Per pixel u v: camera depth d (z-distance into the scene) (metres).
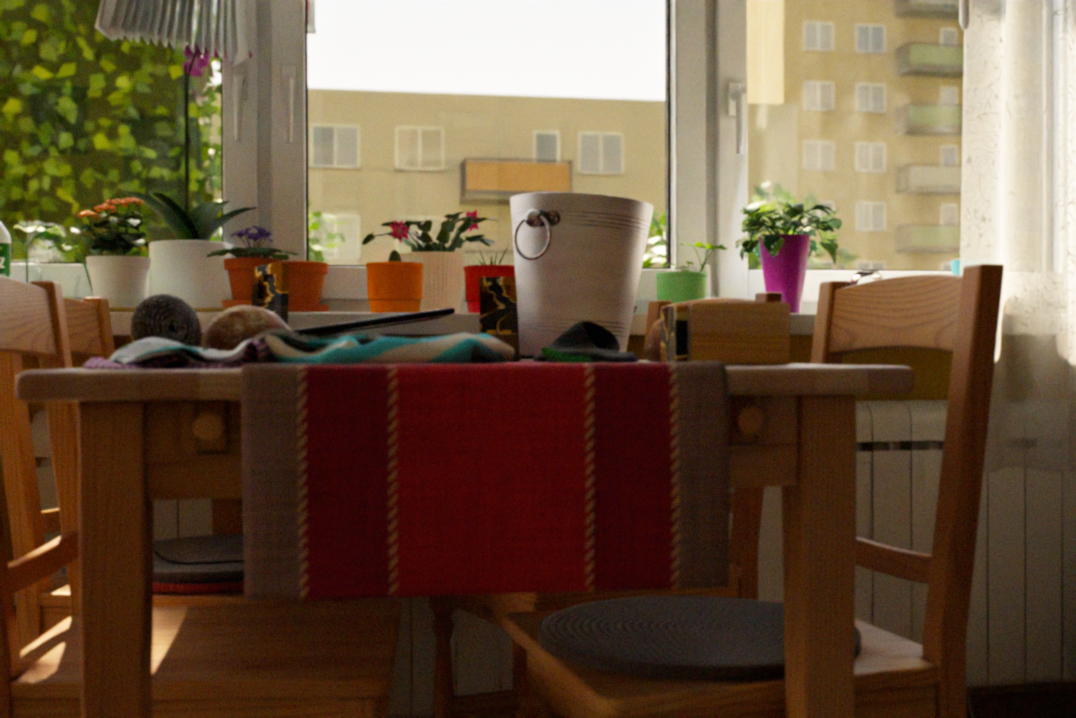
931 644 1.220
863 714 1.186
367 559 0.974
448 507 0.987
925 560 1.264
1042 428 2.407
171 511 2.111
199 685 1.156
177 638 1.328
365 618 1.424
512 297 1.900
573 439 1.004
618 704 1.090
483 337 1.083
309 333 1.658
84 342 1.837
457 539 0.989
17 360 1.605
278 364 0.978
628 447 1.011
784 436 1.083
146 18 1.895
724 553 1.022
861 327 1.447
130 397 0.955
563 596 1.609
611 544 1.009
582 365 1.012
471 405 0.990
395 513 0.980
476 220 2.321
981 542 2.385
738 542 1.774
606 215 1.621
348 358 1.022
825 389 1.044
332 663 1.219
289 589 0.970
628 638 1.264
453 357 1.028
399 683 2.183
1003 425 2.392
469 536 0.991
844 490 1.083
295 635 1.340
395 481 0.980
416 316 1.677
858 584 2.339
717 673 1.145
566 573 1.004
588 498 1.006
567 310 1.632
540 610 1.597
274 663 1.219
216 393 0.964
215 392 0.964
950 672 1.210
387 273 2.094
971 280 1.229
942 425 2.369
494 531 0.994
